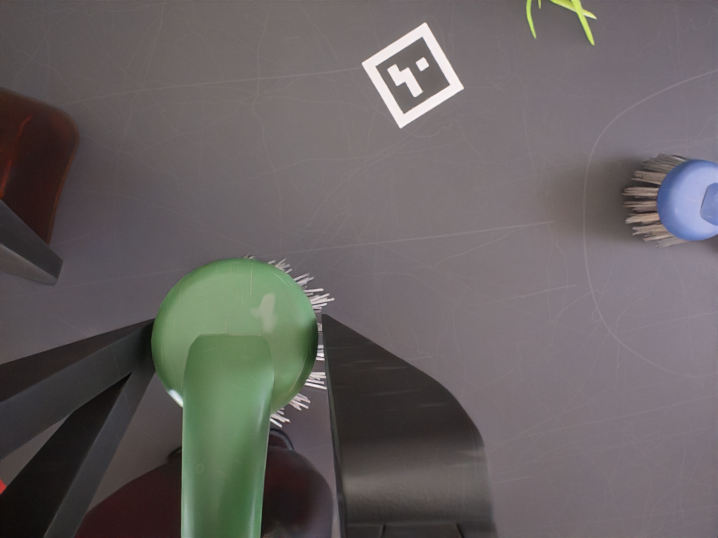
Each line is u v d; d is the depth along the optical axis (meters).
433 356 0.316
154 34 0.295
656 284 0.312
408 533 0.067
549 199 0.307
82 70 0.297
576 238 0.309
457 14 0.295
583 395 0.319
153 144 0.302
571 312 0.314
